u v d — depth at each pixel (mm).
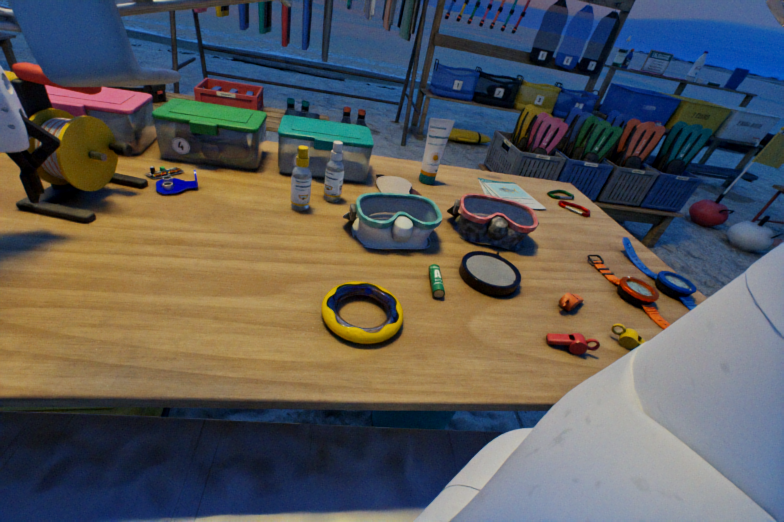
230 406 381
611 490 105
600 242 819
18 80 506
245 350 425
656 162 2431
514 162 2162
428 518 206
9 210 552
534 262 698
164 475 460
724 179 4212
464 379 447
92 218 564
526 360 490
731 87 4120
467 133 3828
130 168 716
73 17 70
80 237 531
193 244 563
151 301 459
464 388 436
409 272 603
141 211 608
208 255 549
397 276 588
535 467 123
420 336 492
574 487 109
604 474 110
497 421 1275
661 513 99
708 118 3821
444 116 4725
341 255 607
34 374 360
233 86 2045
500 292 585
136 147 794
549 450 128
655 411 131
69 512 416
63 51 72
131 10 262
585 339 545
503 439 252
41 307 423
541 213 890
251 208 676
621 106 3734
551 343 516
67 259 491
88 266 488
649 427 123
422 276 600
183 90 3685
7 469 438
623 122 2352
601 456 117
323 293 526
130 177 666
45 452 458
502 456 232
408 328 500
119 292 461
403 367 446
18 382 351
